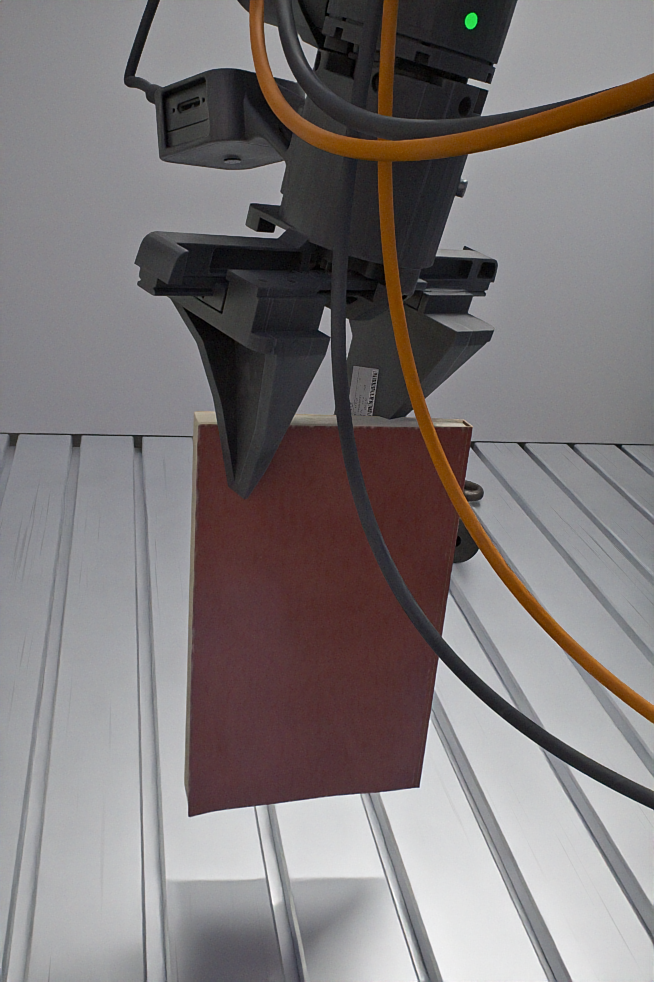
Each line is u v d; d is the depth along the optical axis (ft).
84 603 2.046
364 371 1.216
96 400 2.852
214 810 1.331
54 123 2.492
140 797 1.545
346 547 1.222
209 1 2.438
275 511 1.182
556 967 1.350
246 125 1.095
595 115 0.475
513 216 2.857
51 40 2.406
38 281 2.663
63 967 1.251
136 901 1.358
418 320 1.159
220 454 1.137
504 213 2.847
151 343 2.808
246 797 1.338
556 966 1.350
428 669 1.330
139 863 1.420
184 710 1.754
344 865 1.457
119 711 1.733
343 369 0.881
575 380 3.152
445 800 1.609
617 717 1.899
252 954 1.298
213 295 0.937
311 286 0.945
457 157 0.972
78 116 2.496
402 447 1.181
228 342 1.056
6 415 2.817
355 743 1.352
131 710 1.739
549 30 2.638
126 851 1.439
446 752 1.726
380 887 1.426
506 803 1.617
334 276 0.866
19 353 2.743
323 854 1.473
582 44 2.673
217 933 1.323
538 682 1.951
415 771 1.401
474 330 1.148
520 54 2.651
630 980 1.322
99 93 2.482
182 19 2.444
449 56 0.899
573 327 3.063
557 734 1.802
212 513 1.165
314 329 0.969
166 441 2.911
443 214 1.008
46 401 2.822
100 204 2.605
